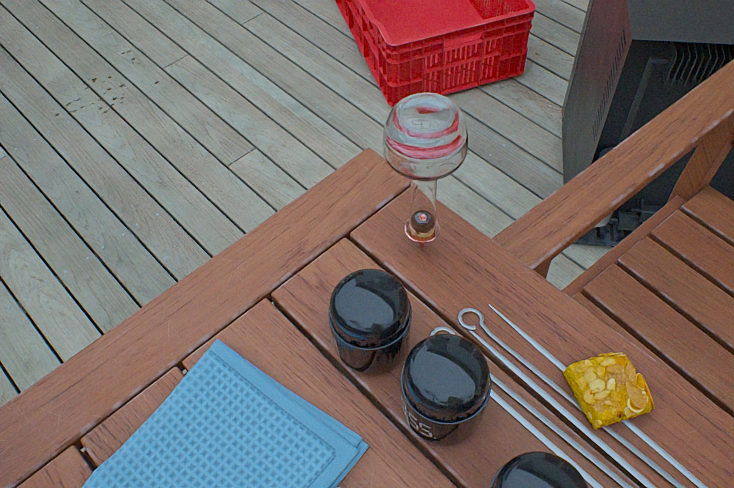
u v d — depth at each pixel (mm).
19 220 1622
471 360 461
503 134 1722
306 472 488
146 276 1508
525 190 1608
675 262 942
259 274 602
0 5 2160
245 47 1980
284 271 603
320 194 655
